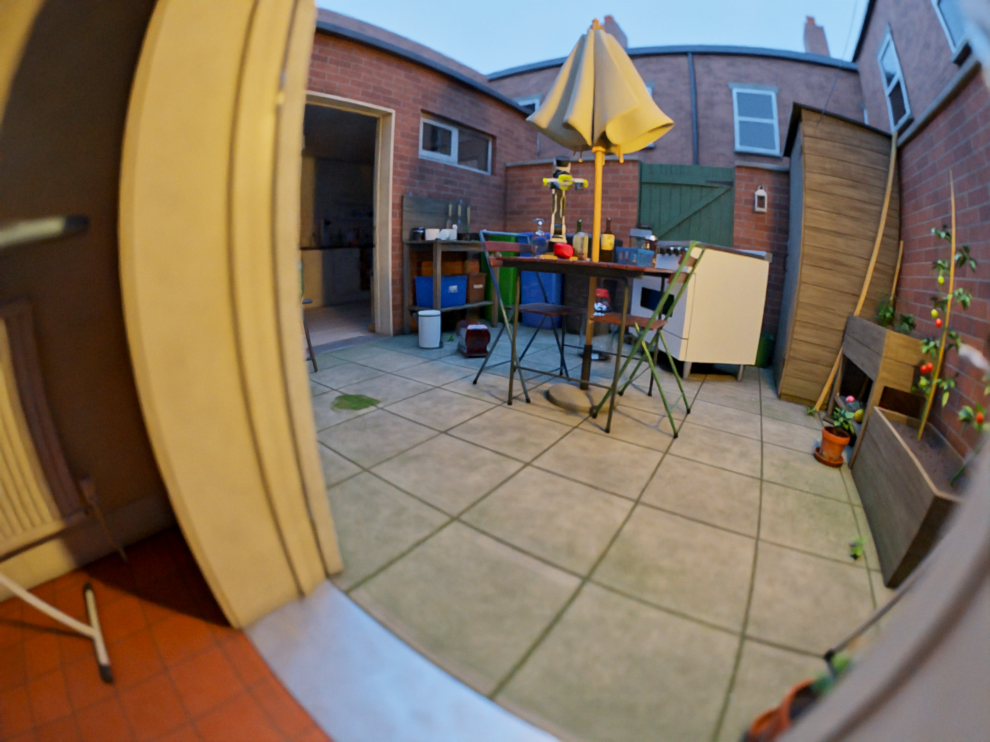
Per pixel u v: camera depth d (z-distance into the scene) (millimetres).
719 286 2212
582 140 1596
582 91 1409
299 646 646
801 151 1608
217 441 583
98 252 614
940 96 480
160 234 423
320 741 457
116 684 393
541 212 4085
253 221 548
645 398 2119
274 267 624
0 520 381
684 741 454
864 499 1027
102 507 720
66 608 490
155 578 714
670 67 5900
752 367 2913
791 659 561
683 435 1669
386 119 2824
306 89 2098
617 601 814
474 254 4102
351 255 5671
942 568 132
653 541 1012
